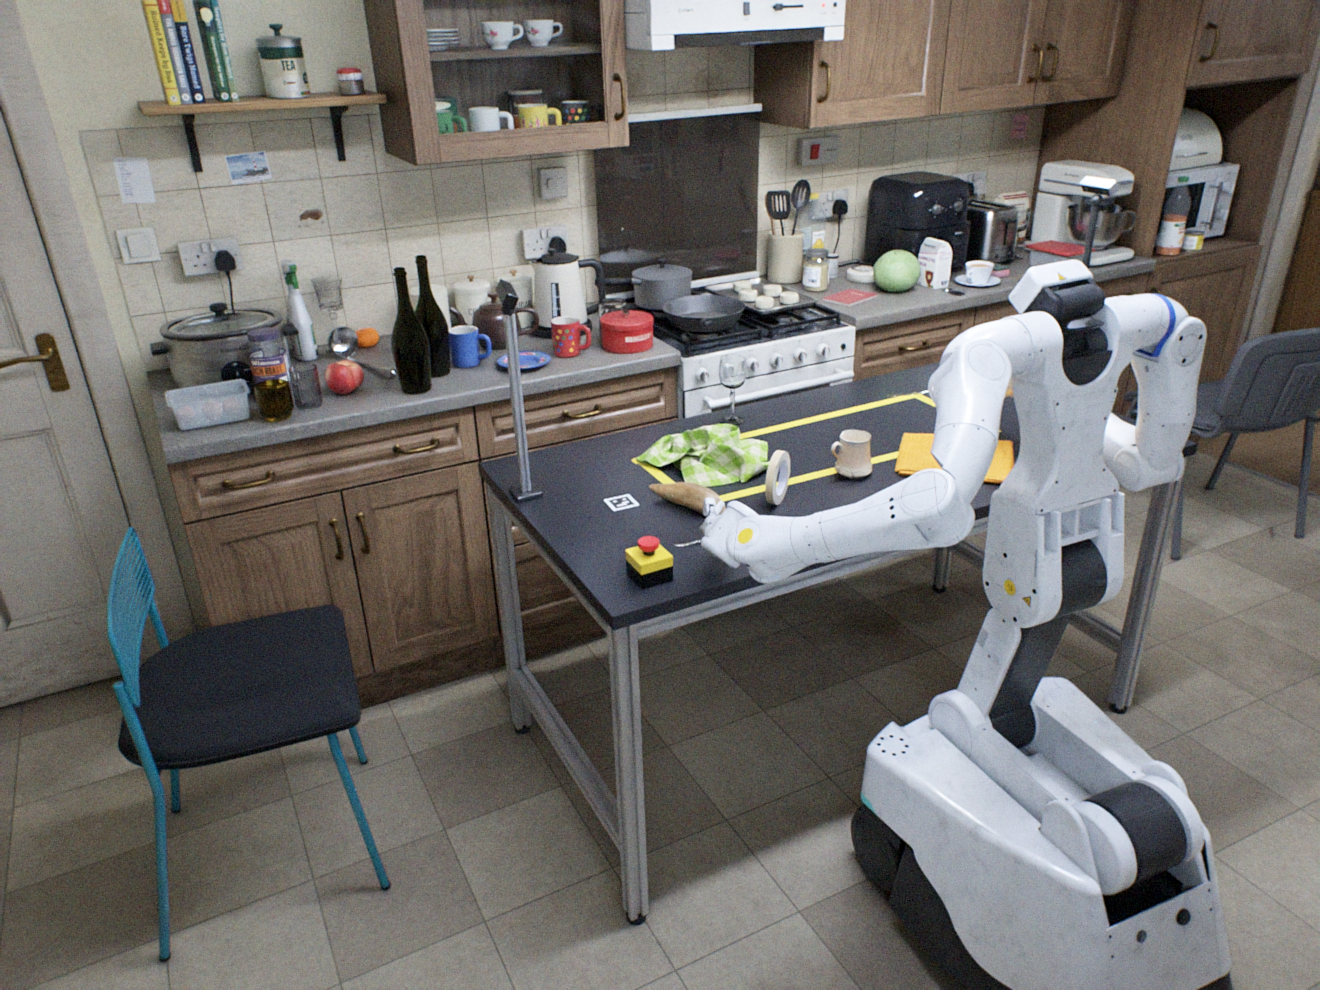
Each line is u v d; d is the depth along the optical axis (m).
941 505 1.442
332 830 2.438
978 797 1.952
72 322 2.597
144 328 2.684
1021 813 1.913
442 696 2.893
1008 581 1.845
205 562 2.413
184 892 2.286
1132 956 1.801
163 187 2.580
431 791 2.546
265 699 2.118
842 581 3.402
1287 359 3.125
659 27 2.541
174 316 2.706
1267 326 5.016
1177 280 3.681
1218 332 3.901
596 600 1.850
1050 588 1.778
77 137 2.465
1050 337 1.648
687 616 1.888
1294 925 2.138
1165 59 3.366
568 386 2.660
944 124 3.633
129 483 2.808
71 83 2.420
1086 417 1.730
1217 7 3.237
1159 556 2.540
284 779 2.604
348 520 2.539
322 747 2.711
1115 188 2.405
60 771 2.662
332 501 2.500
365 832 2.178
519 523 2.245
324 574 2.575
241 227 2.697
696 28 2.587
